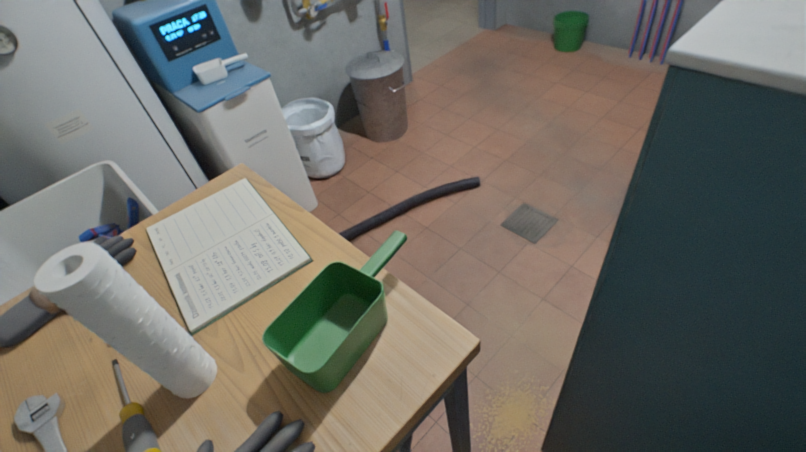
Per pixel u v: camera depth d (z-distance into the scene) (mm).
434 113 2549
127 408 538
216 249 736
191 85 1615
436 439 1290
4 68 1013
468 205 1969
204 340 620
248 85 1565
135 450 492
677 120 393
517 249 1753
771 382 491
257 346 601
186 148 1579
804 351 438
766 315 445
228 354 599
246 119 1624
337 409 524
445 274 1713
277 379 563
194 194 868
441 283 1685
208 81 1593
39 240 1096
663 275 511
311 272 683
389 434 496
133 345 459
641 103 2342
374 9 2381
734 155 376
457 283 1675
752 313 456
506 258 1728
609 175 1983
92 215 1157
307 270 687
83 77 1141
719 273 456
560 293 1583
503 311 1562
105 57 1195
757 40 351
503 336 1494
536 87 2600
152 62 1520
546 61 2806
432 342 570
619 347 655
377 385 539
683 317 528
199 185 1604
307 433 509
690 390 597
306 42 2179
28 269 1096
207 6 1549
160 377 512
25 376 618
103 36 1195
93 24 1163
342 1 2218
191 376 536
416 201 1976
